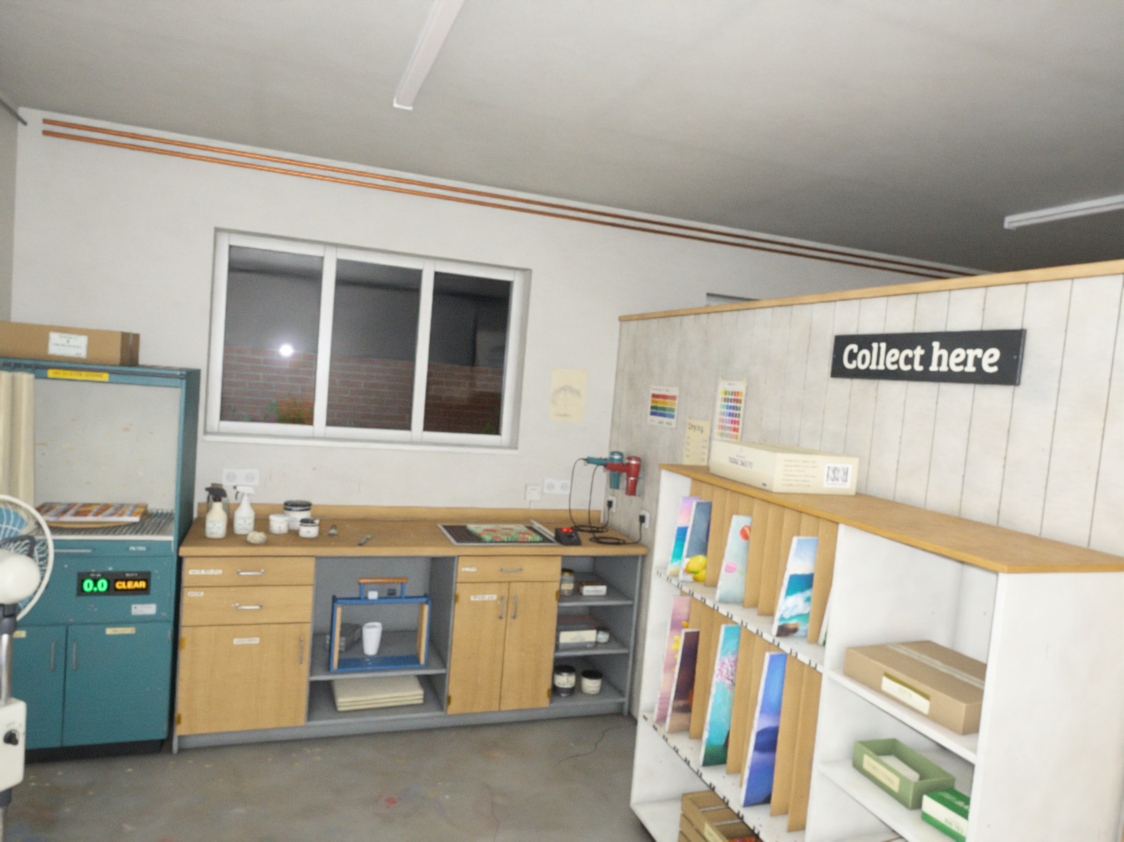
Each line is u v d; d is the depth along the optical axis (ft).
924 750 6.851
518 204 13.391
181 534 10.557
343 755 10.808
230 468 12.155
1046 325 6.249
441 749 11.209
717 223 14.583
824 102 8.180
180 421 10.031
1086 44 6.440
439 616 12.424
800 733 7.088
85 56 8.646
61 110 10.807
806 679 7.055
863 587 6.451
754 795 7.526
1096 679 5.279
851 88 7.754
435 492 13.351
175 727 10.443
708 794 8.833
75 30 7.933
